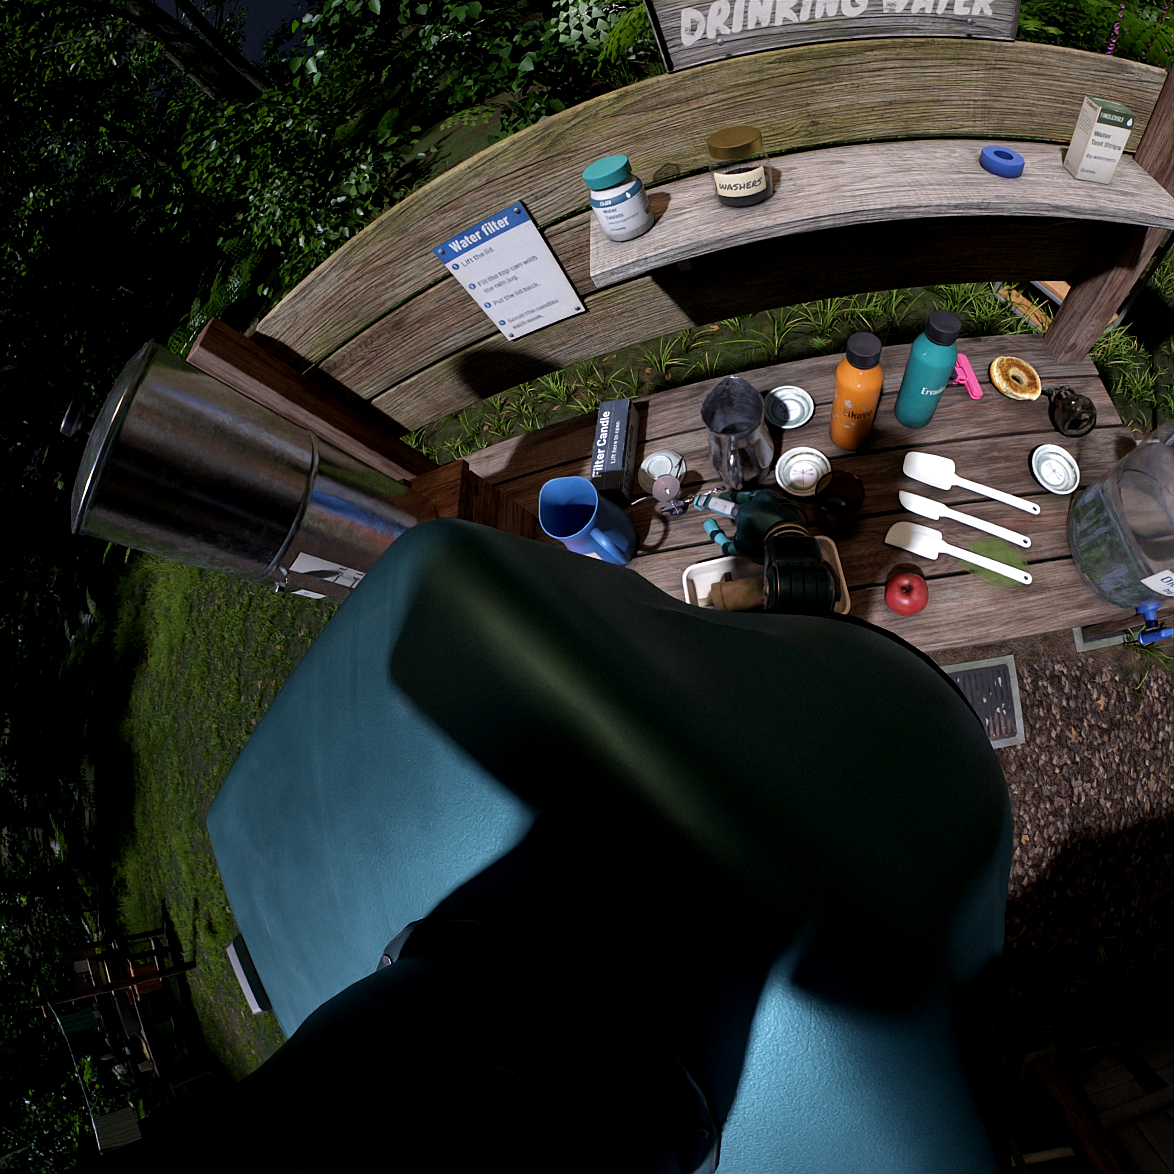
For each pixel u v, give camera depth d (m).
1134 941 0.766
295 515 0.401
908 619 0.609
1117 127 0.159
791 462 0.708
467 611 0.066
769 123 0.327
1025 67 0.179
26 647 4.136
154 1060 1.699
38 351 2.321
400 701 0.067
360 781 0.067
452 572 0.070
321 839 0.069
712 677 0.073
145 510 0.255
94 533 0.230
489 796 0.058
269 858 0.075
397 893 0.060
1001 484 0.592
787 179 0.357
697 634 0.089
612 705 0.057
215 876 2.385
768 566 0.452
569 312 0.605
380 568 0.076
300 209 2.149
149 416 0.229
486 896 0.055
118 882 3.473
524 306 0.581
